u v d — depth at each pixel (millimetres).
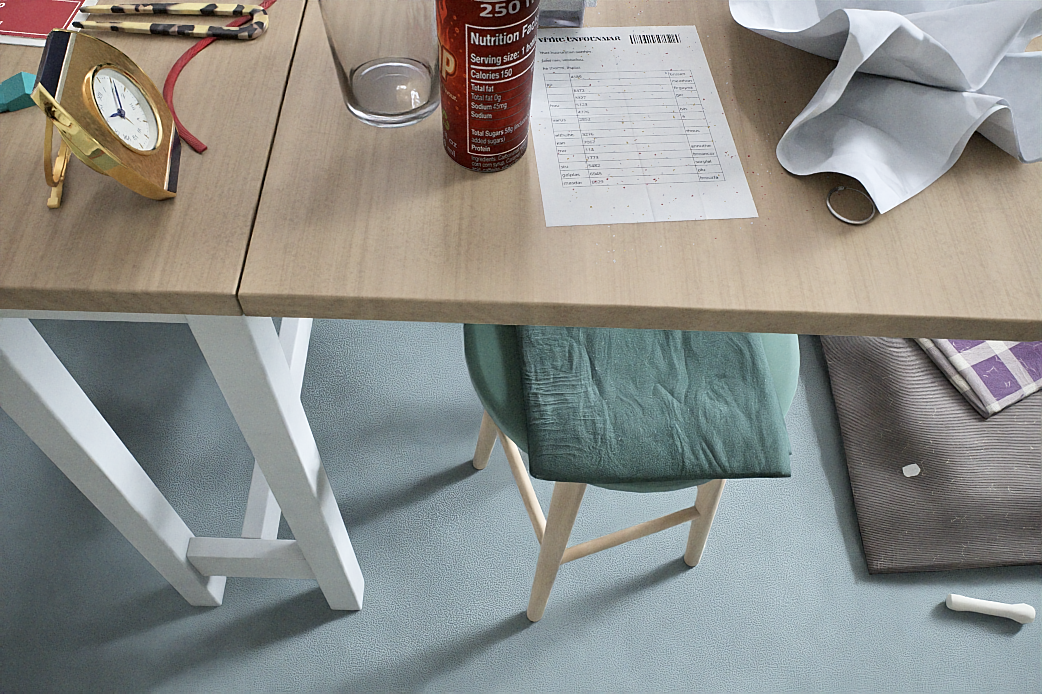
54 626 1069
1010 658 1103
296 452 710
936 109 524
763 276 480
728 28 599
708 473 722
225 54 559
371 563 1134
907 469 1189
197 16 579
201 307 467
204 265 465
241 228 481
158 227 478
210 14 578
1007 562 1148
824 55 571
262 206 490
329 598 1056
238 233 478
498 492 1197
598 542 988
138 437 1216
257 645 1070
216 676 1048
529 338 787
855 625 1118
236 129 522
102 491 782
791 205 510
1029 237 507
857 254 492
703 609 1122
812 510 1204
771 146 537
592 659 1081
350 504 1178
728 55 583
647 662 1082
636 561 1153
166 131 494
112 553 1124
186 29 563
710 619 1115
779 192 515
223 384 616
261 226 482
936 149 533
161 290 456
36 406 646
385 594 1113
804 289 476
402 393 1275
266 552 962
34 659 1046
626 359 775
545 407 742
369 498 1184
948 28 543
